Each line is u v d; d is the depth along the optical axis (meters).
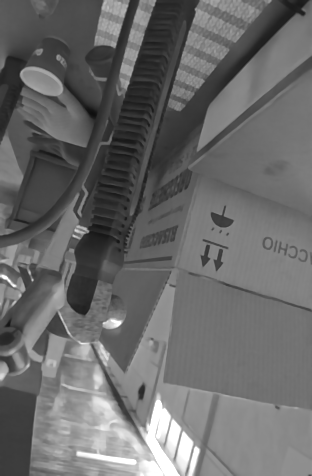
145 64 0.284
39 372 1.249
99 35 0.422
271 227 0.536
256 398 0.455
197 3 0.322
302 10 0.276
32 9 0.400
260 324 0.498
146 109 0.276
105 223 0.265
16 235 0.141
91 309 0.255
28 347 0.144
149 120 0.279
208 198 0.507
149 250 0.633
